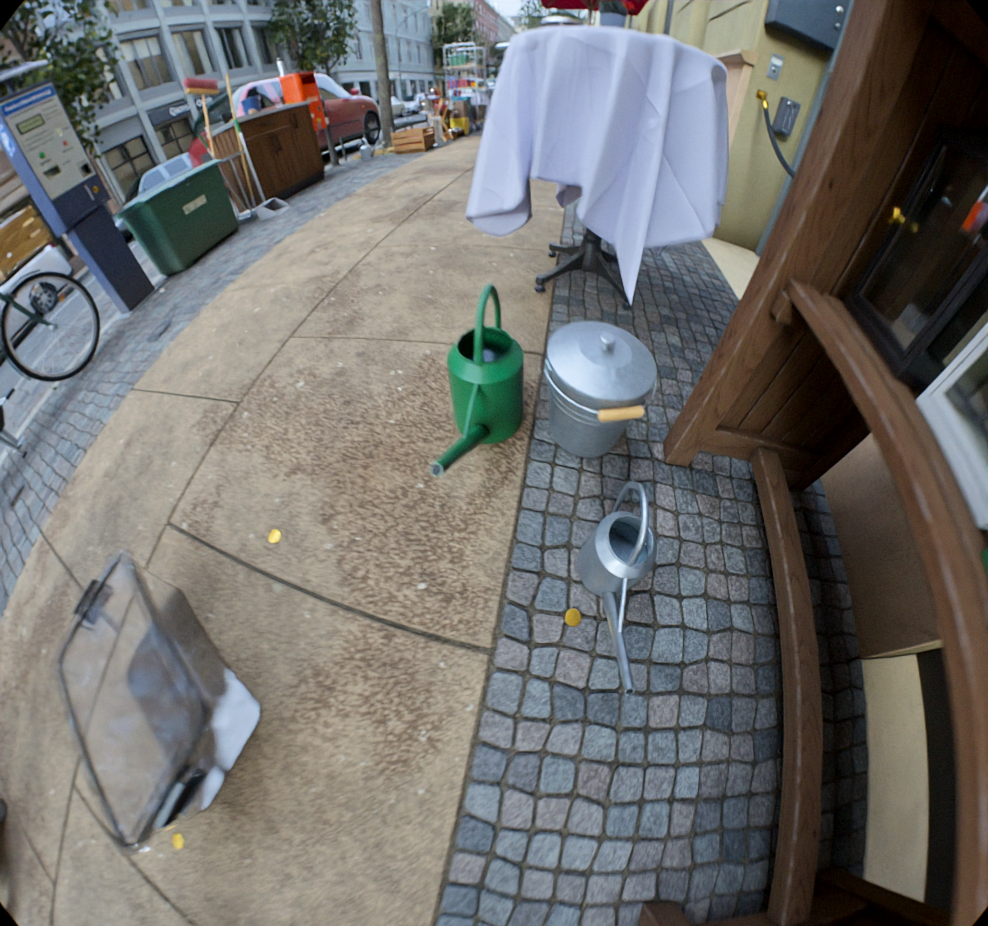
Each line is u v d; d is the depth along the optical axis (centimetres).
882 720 32.5
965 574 9.5
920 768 23.6
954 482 13.4
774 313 33.8
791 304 31.0
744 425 55.6
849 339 23.4
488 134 67.4
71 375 109.3
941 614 9.8
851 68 10.6
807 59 59.4
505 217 92.0
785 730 32.0
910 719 30.1
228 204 187.4
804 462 55.8
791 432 52.8
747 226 139.7
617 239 78.7
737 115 96.3
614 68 40.7
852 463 54.1
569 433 64.4
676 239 69.4
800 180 23.0
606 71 43.5
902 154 13.3
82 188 80.9
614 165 56.8
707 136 46.7
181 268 169.2
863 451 50.7
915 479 14.0
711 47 101.0
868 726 33.0
